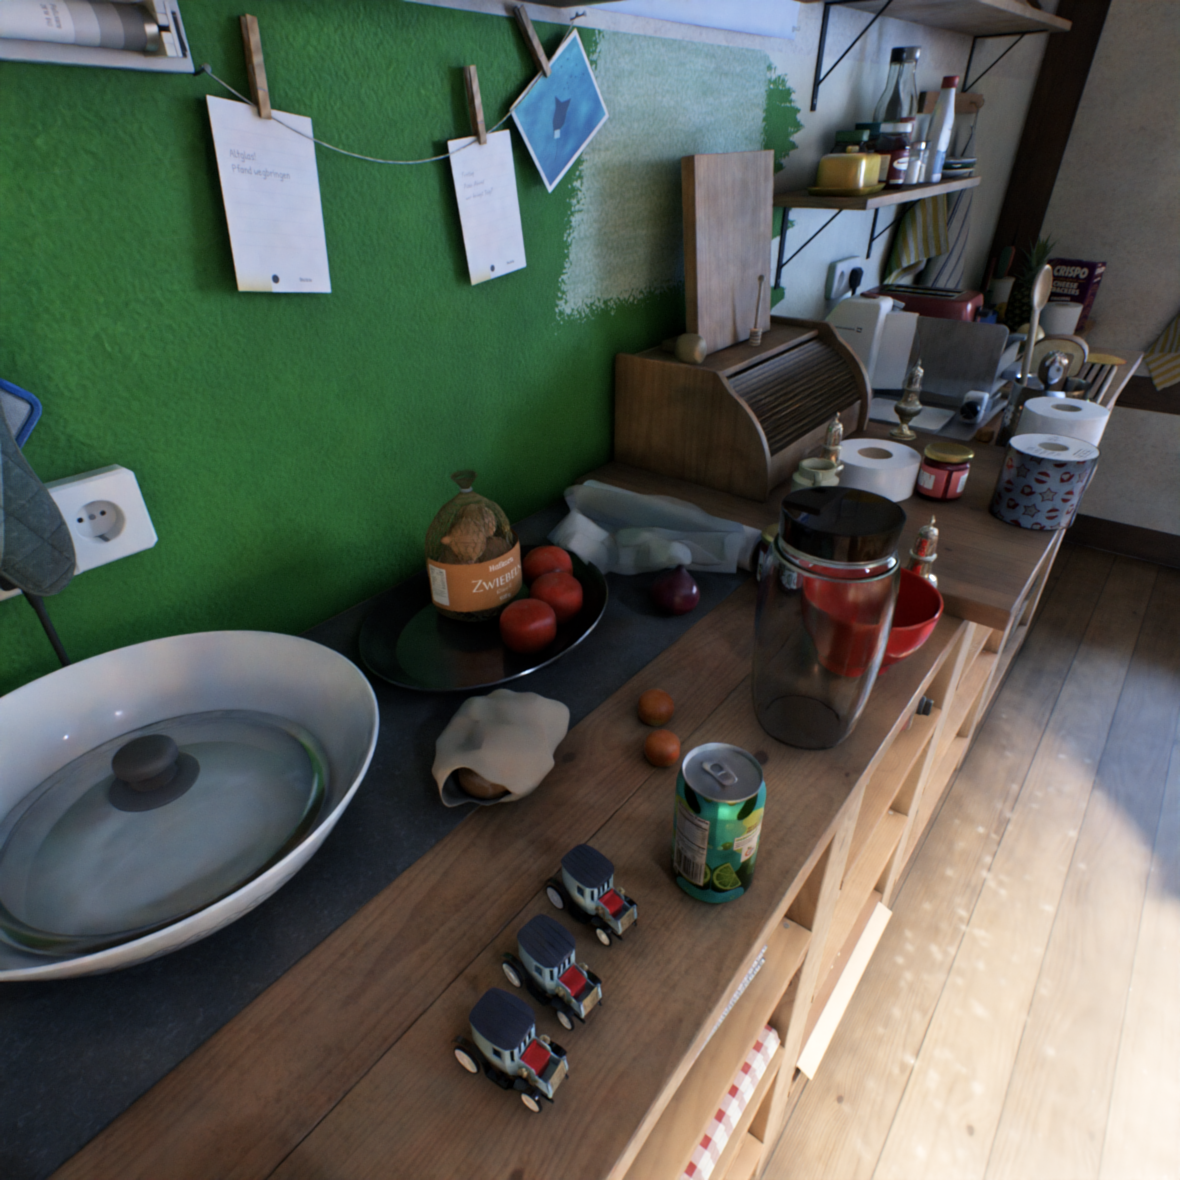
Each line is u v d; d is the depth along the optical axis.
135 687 0.695
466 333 0.964
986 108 2.296
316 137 0.738
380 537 0.961
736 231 1.211
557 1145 0.451
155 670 0.702
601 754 0.728
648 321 1.273
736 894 0.580
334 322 0.814
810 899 0.877
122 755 0.564
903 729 1.177
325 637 0.896
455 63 0.832
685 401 1.160
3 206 0.575
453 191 0.881
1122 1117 1.322
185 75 0.639
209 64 0.650
